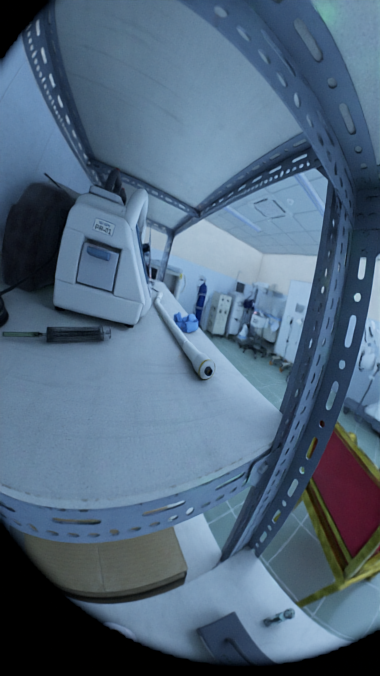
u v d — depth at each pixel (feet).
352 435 2.540
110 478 0.208
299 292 12.641
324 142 0.371
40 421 0.183
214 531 1.851
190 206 2.451
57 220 0.769
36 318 0.472
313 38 0.187
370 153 0.410
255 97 0.670
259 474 0.499
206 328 15.661
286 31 0.188
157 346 0.946
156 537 0.477
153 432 0.396
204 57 0.482
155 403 0.515
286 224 10.109
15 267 0.481
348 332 10.104
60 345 0.465
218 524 2.010
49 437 0.175
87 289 0.747
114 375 0.532
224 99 0.717
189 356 0.913
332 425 0.521
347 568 0.606
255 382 8.862
